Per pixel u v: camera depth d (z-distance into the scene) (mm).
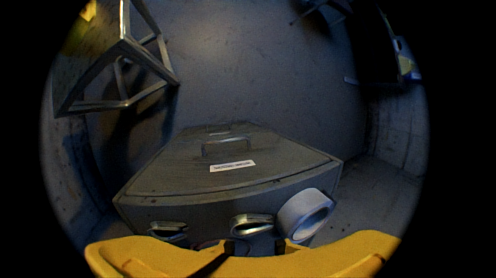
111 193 780
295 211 158
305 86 914
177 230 139
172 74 565
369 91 1079
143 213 142
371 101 1084
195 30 667
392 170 684
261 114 894
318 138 1056
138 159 787
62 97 105
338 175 206
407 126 504
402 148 599
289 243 83
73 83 115
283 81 870
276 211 186
